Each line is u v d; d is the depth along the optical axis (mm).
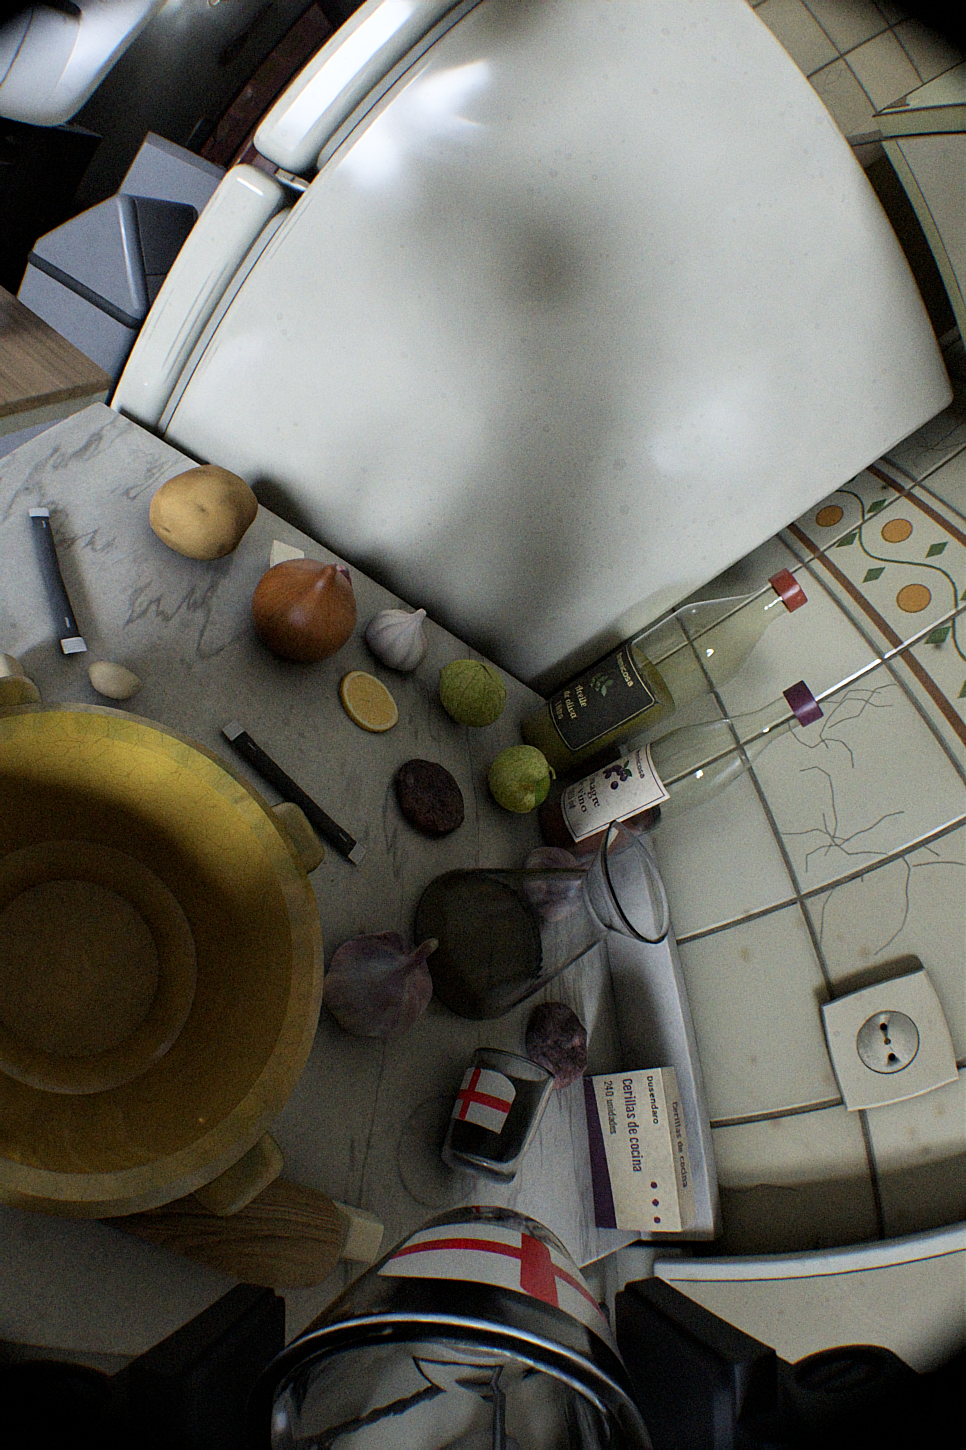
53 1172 63
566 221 262
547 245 275
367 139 217
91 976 143
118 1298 85
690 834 421
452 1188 199
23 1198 54
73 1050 124
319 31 1730
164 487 273
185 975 160
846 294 272
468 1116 206
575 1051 298
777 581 359
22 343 339
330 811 289
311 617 296
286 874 149
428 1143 209
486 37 164
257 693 295
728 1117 273
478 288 299
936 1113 175
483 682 397
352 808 302
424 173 238
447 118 209
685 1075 297
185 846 168
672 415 366
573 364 340
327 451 390
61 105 153
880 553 379
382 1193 178
